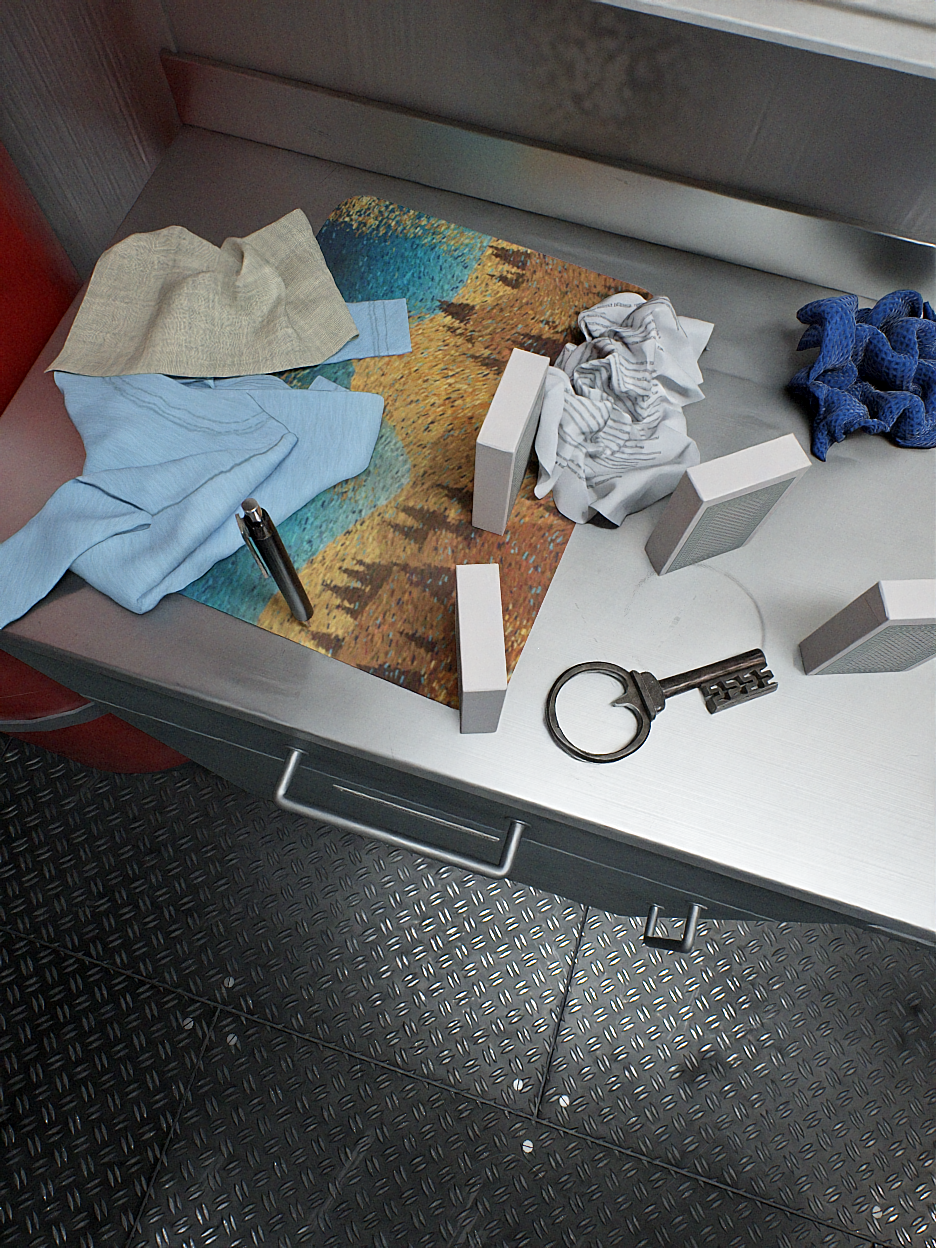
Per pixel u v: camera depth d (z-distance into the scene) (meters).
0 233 0.499
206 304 0.494
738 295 0.532
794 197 0.492
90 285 0.520
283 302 0.500
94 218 0.714
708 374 0.509
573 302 0.524
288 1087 1.131
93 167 0.656
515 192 0.542
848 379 0.483
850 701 0.434
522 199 0.546
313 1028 1.158
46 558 0.444
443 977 1.185
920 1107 1.139
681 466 0.448
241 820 1.259
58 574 0.438
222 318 0.502
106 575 0.429
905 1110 1.137
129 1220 1.072
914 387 0.489
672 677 0.426
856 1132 1.126
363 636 0.439
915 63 0.315
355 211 0.548
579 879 0.793
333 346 0.499
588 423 0.437
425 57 0.483
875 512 0.476
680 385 0.478
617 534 0.467
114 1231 1.067
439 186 0.557
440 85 0.497
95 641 0.437
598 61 0.454
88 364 0.493
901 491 0.481
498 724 0.426
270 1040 1.151
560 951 1.201
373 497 0.470
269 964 1.186
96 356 0.499
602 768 0.419
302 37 0.496
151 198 0.551
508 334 0.514
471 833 0.683
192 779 1.280
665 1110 1.131
